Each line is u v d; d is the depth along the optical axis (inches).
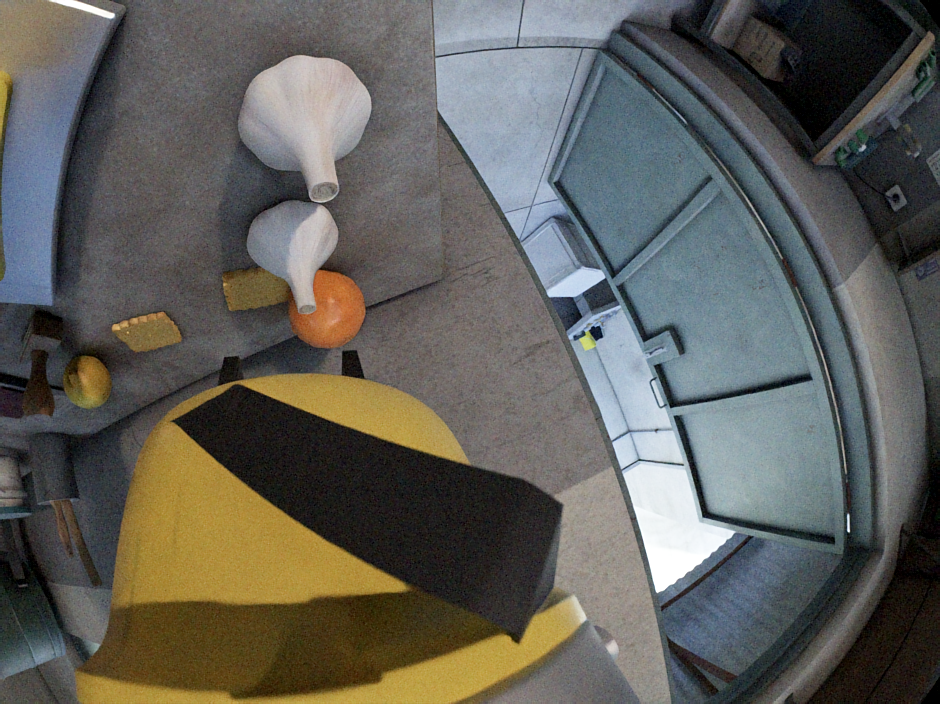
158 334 8.81
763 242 23.85
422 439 2.14
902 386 12.98
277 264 6.76
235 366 2.89
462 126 42.94
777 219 21.76
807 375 22.70
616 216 49.55
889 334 14.64
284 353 15.28
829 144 14.55
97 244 4.65
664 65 25.72
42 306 4.54
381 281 13.05
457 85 35.06
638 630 11.44
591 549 12.83
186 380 13.56
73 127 2.03
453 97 36.98
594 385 139.71
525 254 18.64
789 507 25.96
